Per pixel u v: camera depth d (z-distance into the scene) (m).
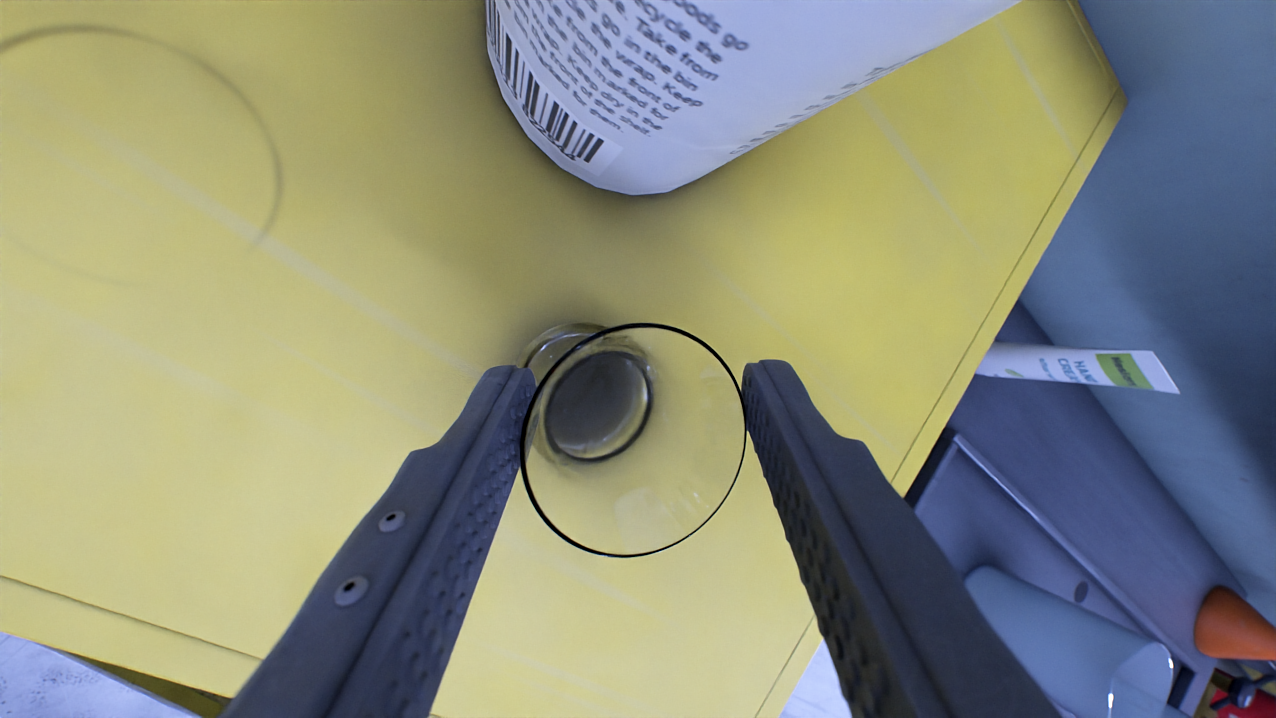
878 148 0.226
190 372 0.141
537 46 0.110
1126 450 0.610
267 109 0.141
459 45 0.157
